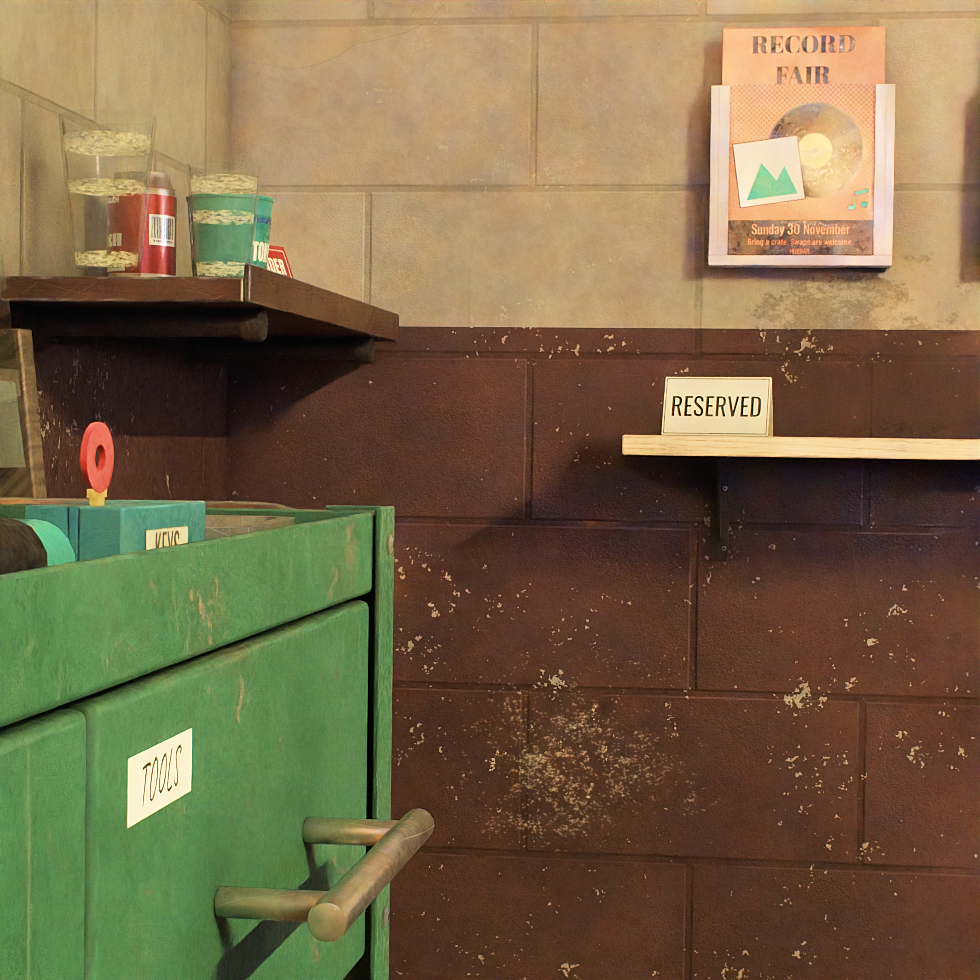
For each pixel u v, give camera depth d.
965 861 2.508
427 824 0.760
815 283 2.516
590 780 2.566
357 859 0.856
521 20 2.557
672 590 2.547
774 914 2.539
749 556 2.534
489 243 2.568
